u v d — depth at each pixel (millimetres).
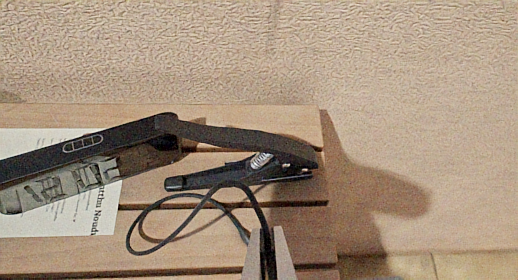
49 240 445
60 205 465
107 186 482
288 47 525
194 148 521
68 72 541
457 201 983
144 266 439
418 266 1304
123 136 437
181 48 516
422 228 1131
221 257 450
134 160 463
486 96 636
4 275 428
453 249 1316
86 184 462
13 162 411
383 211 1011
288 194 495
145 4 457
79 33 487
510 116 686
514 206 1030
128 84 568
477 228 1156
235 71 557
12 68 529
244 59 539
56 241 445
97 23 476
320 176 511
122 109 539
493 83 610
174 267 441
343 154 763
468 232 1182
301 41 517
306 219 480
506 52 555
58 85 561
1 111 523
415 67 570
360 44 527
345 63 556
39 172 411
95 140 431
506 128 718
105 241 449
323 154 528
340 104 633
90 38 494
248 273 207
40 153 418
